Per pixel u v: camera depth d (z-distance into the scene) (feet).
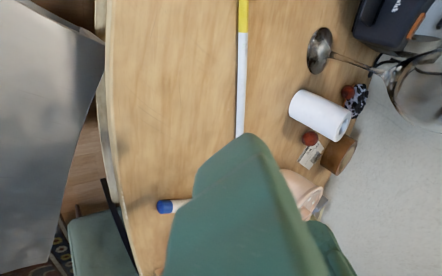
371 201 1.772
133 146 0.567
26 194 0.941
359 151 1.829
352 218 1.964
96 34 2.025
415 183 1.429
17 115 0.766
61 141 0.956
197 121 0.662
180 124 0.629
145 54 0.462
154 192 0.700
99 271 2.523
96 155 3.501
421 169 1.383
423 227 1.426
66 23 1.942
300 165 1.355
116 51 0.417
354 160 1.887
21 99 0.749
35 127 0.836
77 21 2.306
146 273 0.939
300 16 0.689
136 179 0.628
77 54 0.817
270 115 0.874
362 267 1.892
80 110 0.956
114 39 0.400
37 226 1.062
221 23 0.534
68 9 2.176
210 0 0.479
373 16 0.815
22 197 0.935
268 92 0.794
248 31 0.598
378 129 1.637
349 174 1.952
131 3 0.379
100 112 2.534
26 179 0.909
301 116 0.885
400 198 1.537
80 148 3.241
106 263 2.663
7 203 0.903
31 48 0.692
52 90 0.817
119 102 0.483
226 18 0.534
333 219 2.165
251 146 0.210
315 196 1.066
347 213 2.011
